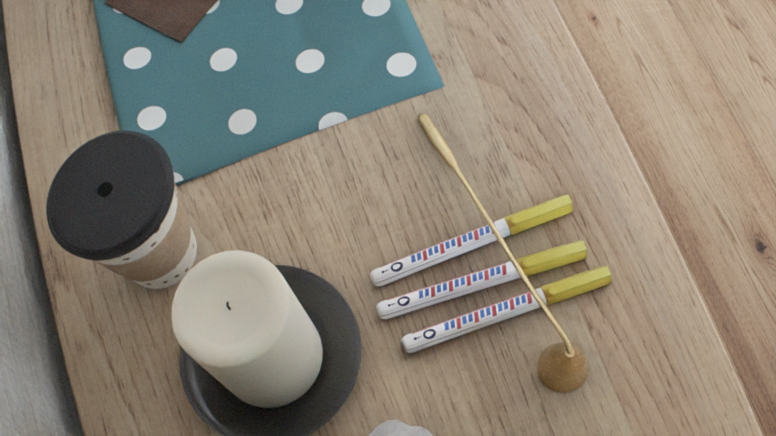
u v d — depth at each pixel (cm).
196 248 61.6
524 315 61.7
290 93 64.2
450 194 63.1
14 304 57.6
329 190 62.9
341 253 62.1
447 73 64.9
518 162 63.7
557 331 56.6
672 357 61.5
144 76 63.6
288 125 63.7
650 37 155.1
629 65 153.8
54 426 58.4
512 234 62.1
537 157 63.8
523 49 65.5
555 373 58.7
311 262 61.9
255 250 61.9
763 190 150.3
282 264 61.8
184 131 63.1
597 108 64.7
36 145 63.0
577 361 57.7
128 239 50.2
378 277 60.6
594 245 62.7
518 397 60.7
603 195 63.5
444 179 63.3
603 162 63.9
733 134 152.1
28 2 65.6
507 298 61.8
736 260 147.8
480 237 61.3
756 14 157.2
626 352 61.5
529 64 65.2
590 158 64.0
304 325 54.0
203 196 62.6
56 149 63.0
